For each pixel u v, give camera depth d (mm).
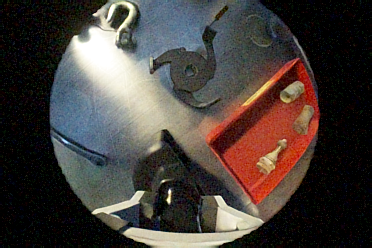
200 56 187
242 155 216
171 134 199
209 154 210
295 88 199
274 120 224
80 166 177
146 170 109
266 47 219
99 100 179
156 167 110
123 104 185
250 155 219
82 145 177
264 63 220
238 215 53
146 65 188
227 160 212
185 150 203
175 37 192
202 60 187
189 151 205
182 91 189
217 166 214
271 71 223
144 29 184
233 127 211
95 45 173
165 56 183
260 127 219
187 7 192
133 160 191
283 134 230
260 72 219
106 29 174
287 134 232
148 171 109
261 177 226
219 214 61
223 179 217
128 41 163
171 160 112
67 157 173
